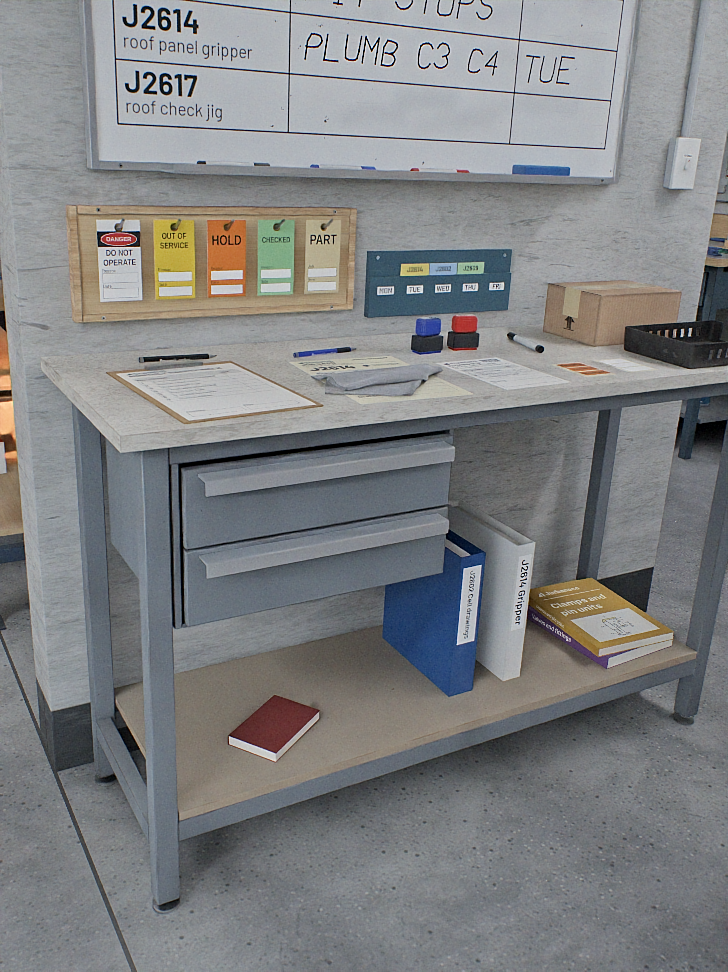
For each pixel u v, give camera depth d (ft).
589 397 5.496
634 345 6.358
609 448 7.708
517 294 7.079
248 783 5.415
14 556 8.122
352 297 6.300
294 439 4.751
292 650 6.834
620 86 6.835
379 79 5.896
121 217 5.408
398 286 6.473
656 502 8.649
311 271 6.044
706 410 14.086
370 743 5.829
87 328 5.574
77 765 6.502
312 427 4.627
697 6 7.047
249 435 4.468
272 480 4.580
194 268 5.655
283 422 4.537
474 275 6.757
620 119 6.929
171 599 4.697
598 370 5.822
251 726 5.824
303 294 6.135
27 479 5.867
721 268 12.803
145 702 4.921
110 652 6.031
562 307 6.749
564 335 6.770
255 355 5.775
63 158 5.209
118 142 5.250
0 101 5.025
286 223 5.854
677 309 6.812
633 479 8.392
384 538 5.042
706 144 7.537
